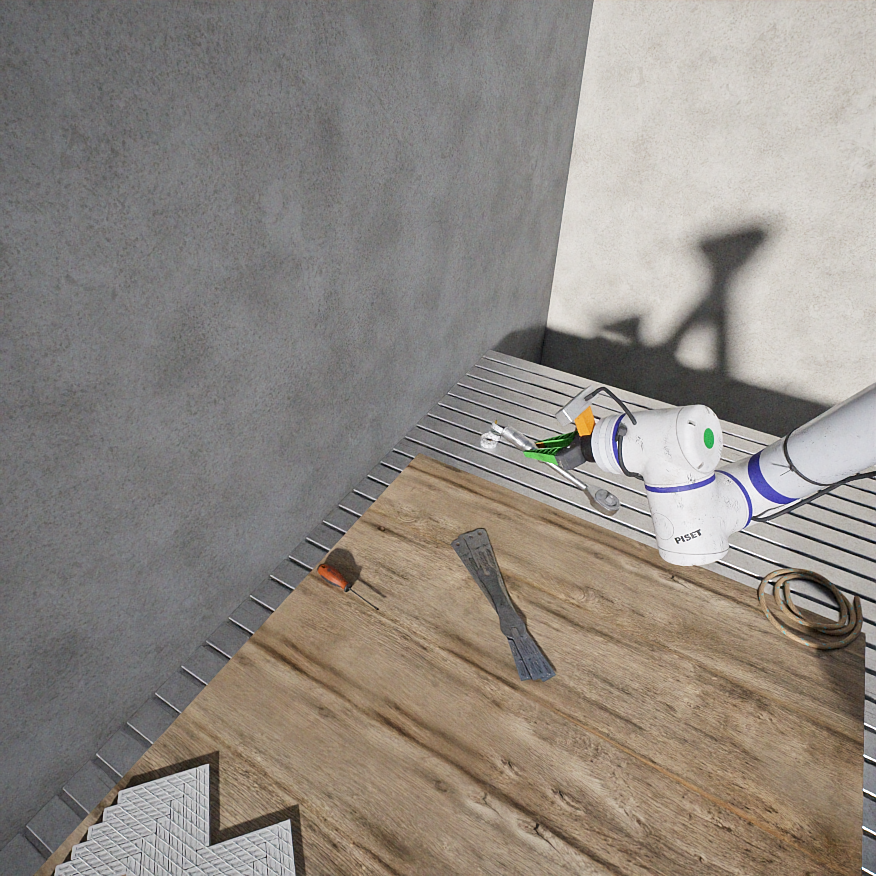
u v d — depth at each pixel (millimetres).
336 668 909
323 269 1021
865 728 849
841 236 1644
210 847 721
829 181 1587
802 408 1981
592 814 755
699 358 2073
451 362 1641
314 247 982
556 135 1737
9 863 715
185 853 716
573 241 2071
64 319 660
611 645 940
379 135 1028
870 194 1557
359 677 898
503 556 1078
